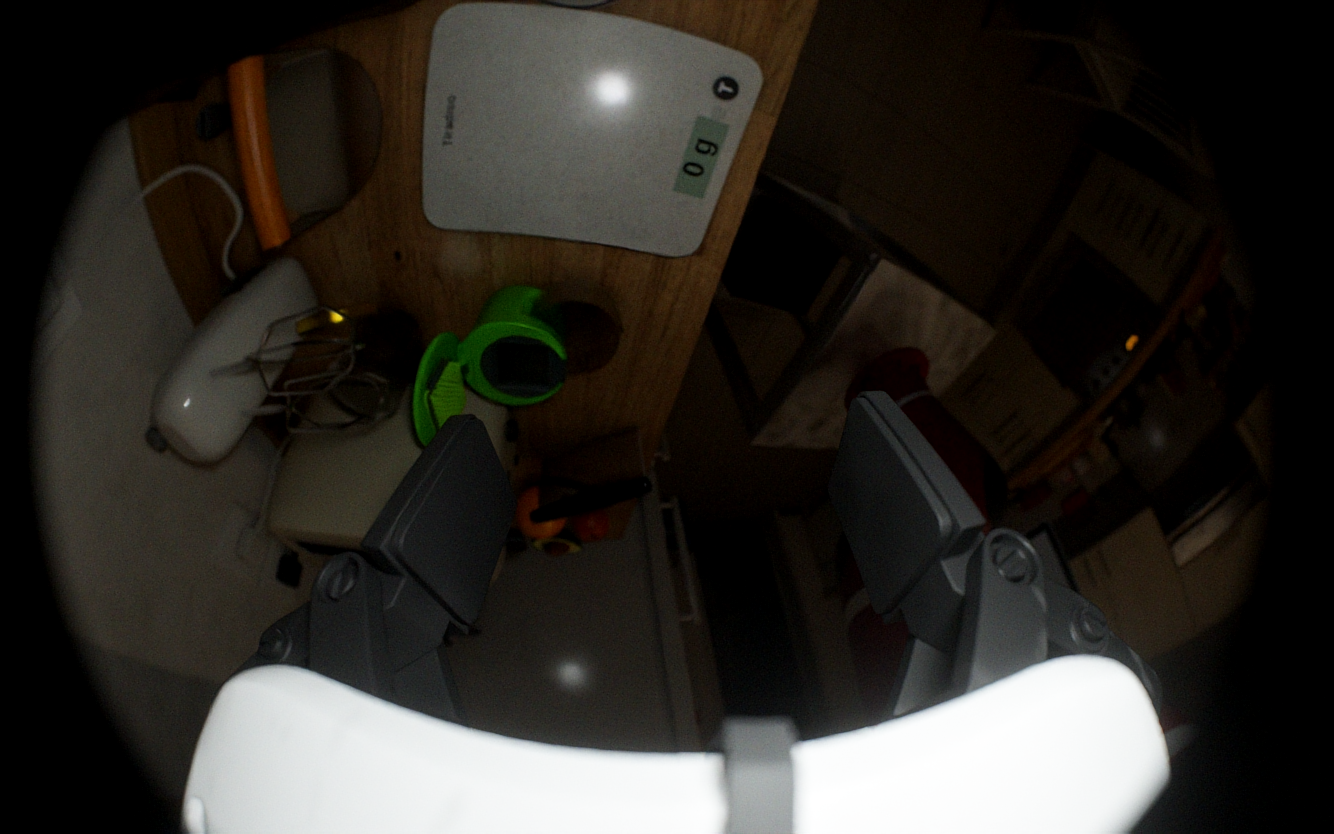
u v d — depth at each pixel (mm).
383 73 127
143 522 99
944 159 879
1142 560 564
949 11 410
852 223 965
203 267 156
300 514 218
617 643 647
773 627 3653
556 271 287
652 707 570
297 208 175
